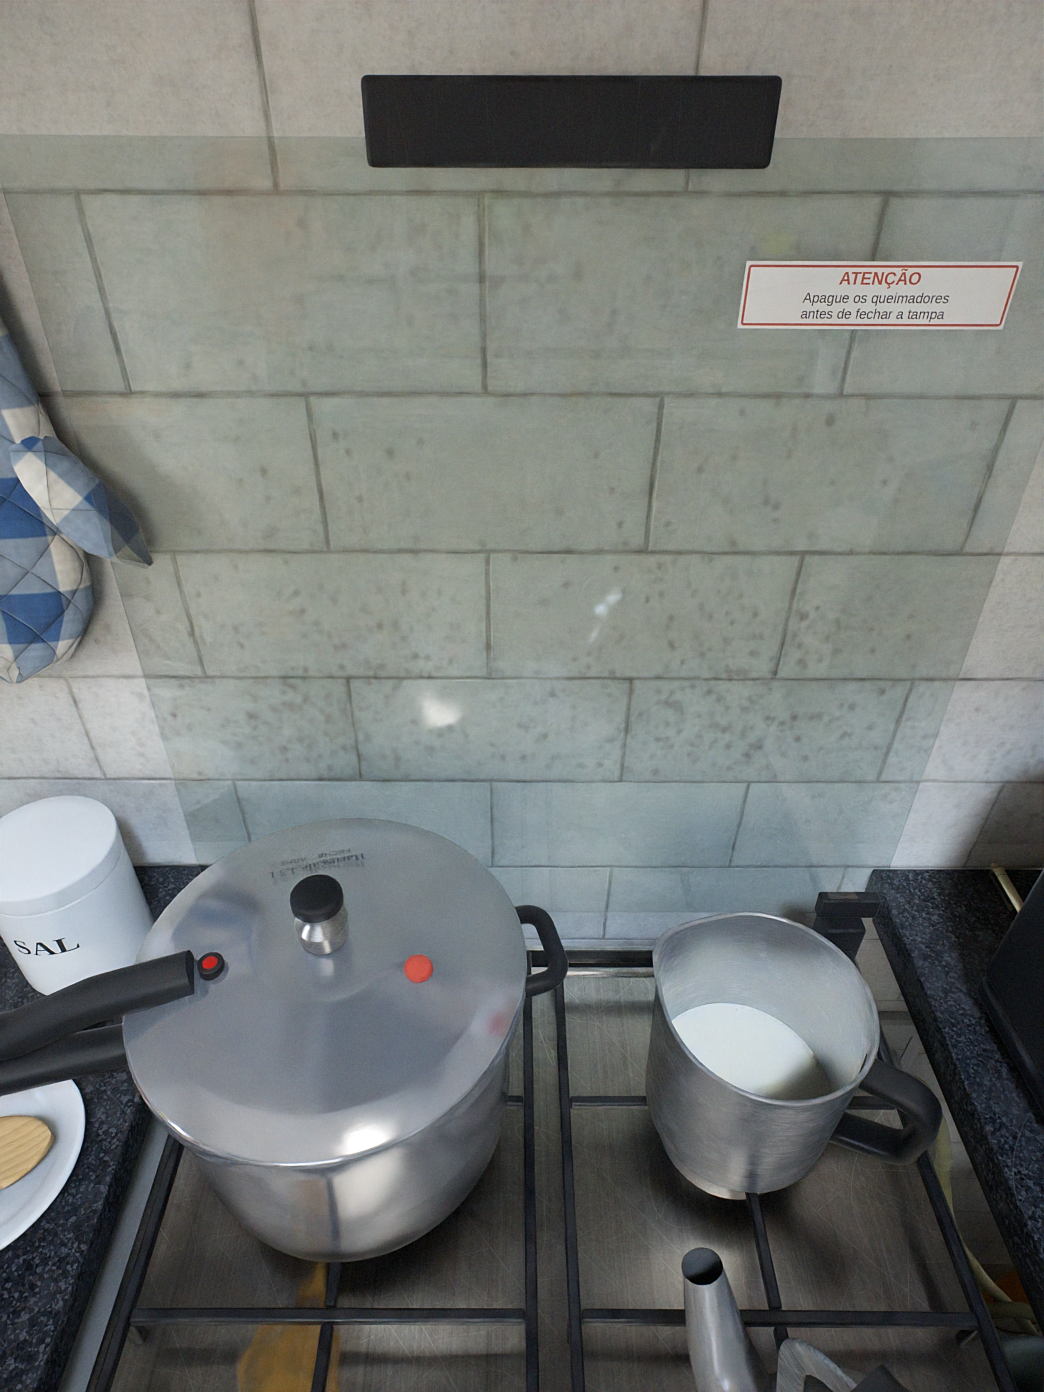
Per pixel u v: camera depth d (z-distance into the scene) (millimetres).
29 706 614
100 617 567
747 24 376
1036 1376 843
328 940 439
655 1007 516
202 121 399
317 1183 415
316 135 402
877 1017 481
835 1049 537
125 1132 541
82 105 396
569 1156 534
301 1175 388
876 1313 468
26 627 533
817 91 391
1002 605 558
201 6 374
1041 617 564
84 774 655
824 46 381
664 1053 497
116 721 622
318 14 375
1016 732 625
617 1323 466
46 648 547
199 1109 399
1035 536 528
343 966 443
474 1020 433
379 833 535
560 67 386
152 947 471
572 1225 503
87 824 599
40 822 599
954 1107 580
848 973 512
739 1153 485
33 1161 501
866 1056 475
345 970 441
